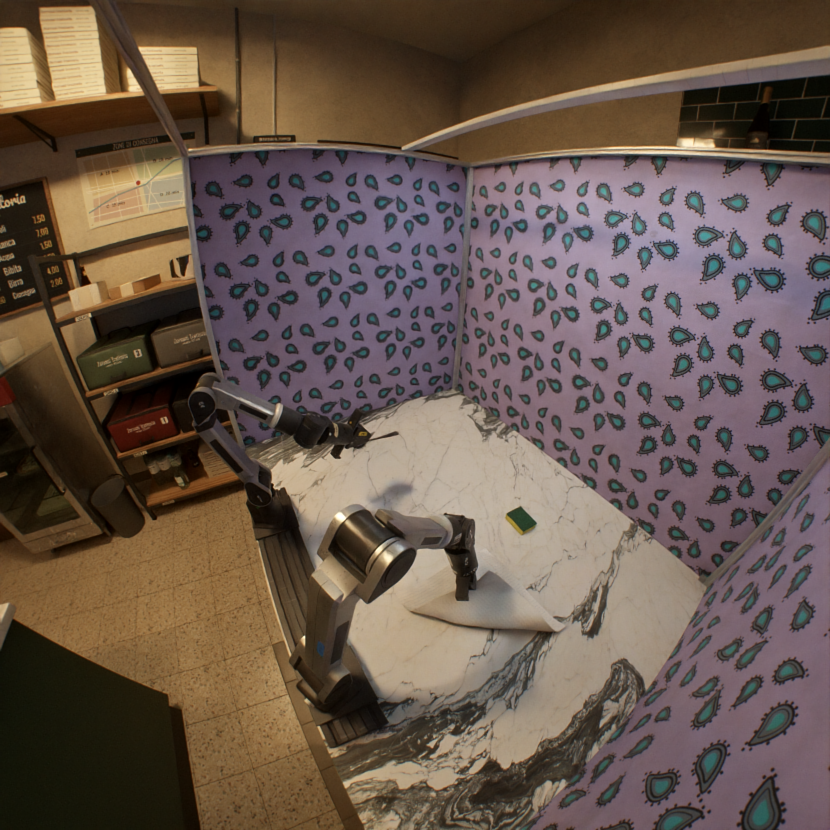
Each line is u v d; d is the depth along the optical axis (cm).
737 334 47.1
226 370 96.6
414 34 116.4
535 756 35.9
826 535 22.6
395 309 119.6
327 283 100.8
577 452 100.8
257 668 102.1
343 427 78.1
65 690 37.4
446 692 48.5
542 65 107.0
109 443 127.5
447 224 110.7
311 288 98.9
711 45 47.7
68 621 92.0
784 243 32.3
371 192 90.6
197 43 80.2
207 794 54.6
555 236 83.3
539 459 111.9
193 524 165.5
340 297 105.9
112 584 117.9
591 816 19.4
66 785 24.0
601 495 94.7
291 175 75.3
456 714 44.5
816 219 25.8
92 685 46.1
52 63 44.3
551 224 82.7
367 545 31.8
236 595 131.5
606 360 82.3
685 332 58.7
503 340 119.1
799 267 31.3
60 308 111.7
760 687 16.9
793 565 26.7
